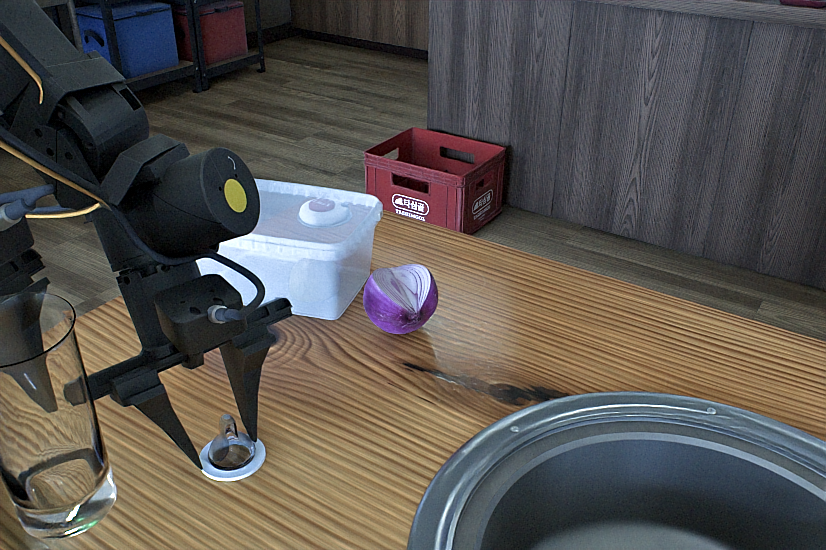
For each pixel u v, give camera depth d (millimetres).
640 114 2302
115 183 512
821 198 2118
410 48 4396
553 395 675
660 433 640
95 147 511
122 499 569
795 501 603
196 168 512
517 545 635
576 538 671
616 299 812
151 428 636
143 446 617
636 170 2380
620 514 676
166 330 508
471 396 673
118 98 541
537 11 2350
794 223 2184
